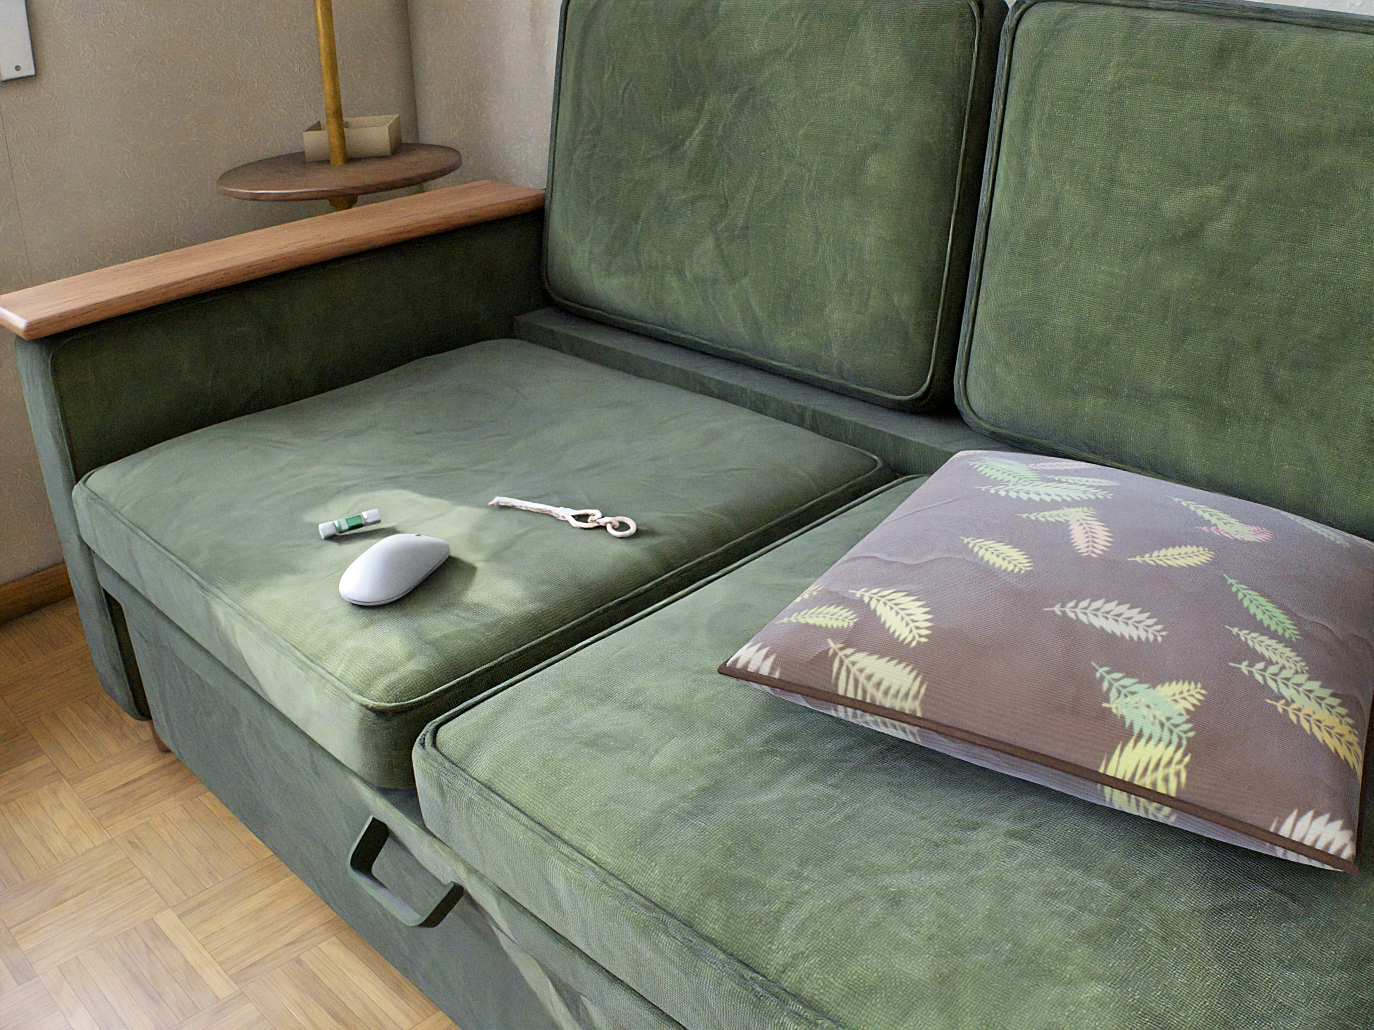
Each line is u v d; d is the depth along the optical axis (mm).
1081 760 669
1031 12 1086
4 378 1733
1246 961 602
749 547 1089
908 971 616
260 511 1131
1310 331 951
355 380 1509
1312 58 904
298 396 1460
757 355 1404
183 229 1871
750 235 1341
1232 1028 563
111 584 1285
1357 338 923
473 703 876
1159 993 582
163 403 1335
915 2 1163
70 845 1362
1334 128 898
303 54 1922
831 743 790
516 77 1890
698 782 766
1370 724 690
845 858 689
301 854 1169
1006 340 1150
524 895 772
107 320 1276
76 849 1356
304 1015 1141
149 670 1348
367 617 949
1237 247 982
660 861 706
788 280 1317
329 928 1251
